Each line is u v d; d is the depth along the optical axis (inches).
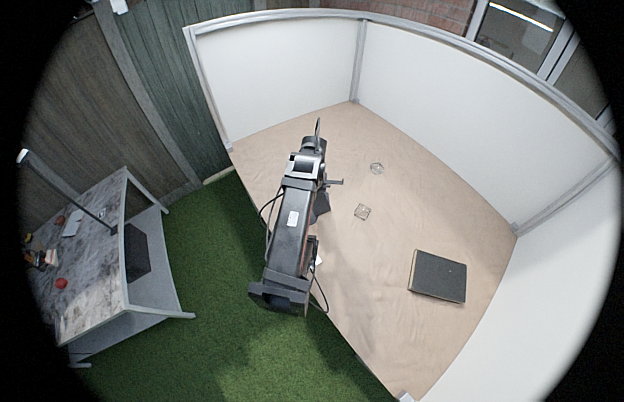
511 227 28.02
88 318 18.33
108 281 23.75
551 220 19.37
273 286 9.68
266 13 23.41
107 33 20.49
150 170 53.57
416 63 31.91
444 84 29.63
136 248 41.51
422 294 22.62
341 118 46.95
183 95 46.62
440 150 38.12
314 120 45.98
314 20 29.85
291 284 9.54
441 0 23.75
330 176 34.95
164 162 55.84
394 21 28.51
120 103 34.15
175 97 45.29
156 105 42.11
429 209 31.16
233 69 29.02
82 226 29.69
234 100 33.69
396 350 18.50
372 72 42.51
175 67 39.38
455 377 13.82
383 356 18.16
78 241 27.14
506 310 16.30
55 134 23.20
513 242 26.72
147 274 42.89
